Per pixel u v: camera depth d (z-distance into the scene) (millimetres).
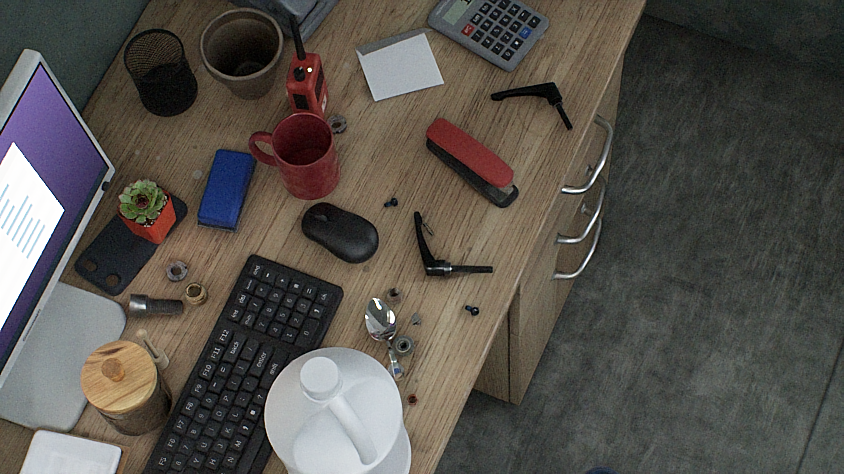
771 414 2534
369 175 1947
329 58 2027
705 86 2812
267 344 1832
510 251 1890
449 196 1928
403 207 1925
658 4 2843
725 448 2513
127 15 2045
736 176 2728
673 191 2723
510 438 2542
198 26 2062
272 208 1935
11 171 1609
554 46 2015
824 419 2525
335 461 1587
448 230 1907
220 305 1881
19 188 1634
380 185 1940
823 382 2552
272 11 2024
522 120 1969
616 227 2698
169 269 1897
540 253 2110
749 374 2566
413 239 1905
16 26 1784
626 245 2682
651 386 2567
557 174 1932
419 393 1816
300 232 1918
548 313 2448
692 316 2617
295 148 1953
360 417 1590
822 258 2650
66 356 1851
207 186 1923
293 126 1904
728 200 2709
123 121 2004
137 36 1944
